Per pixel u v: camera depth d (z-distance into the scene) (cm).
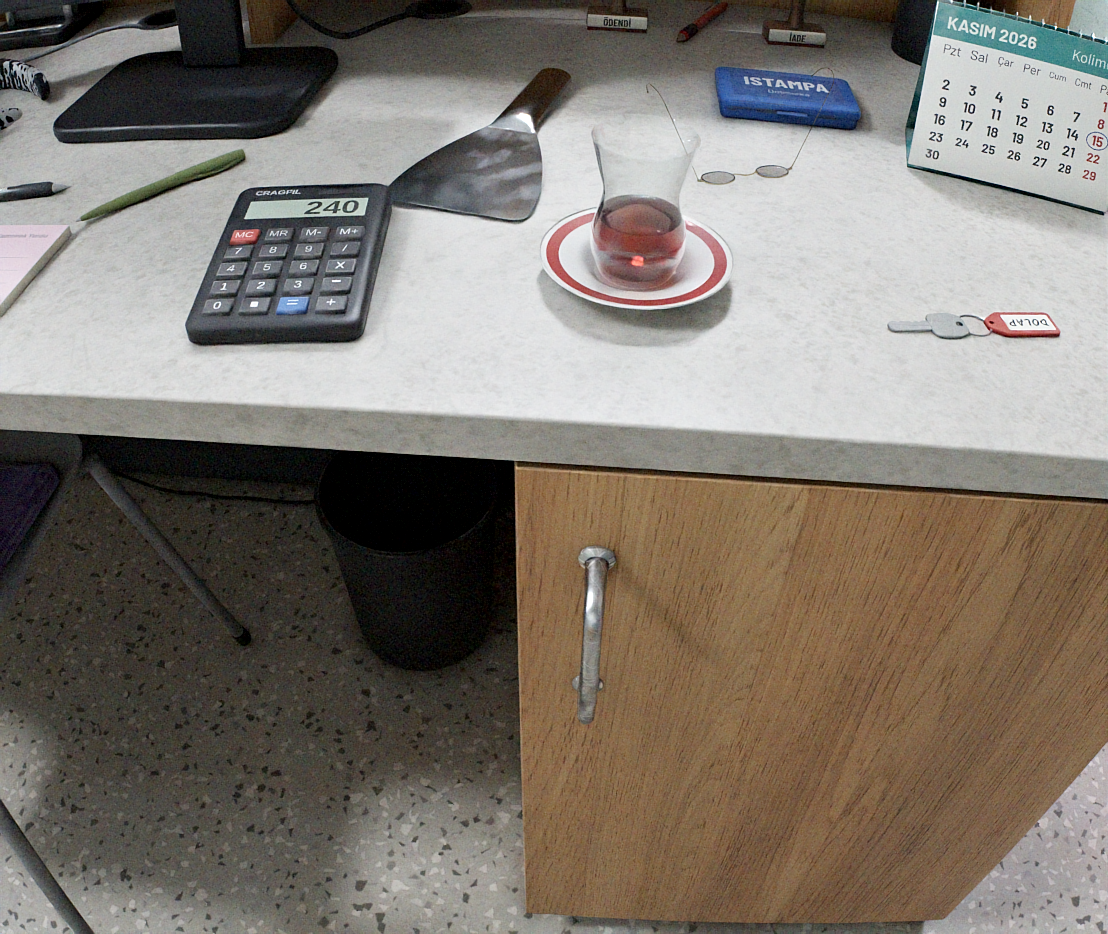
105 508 142.1
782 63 82.5
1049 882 103.2
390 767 114.1
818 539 52.0
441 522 129.9
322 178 64.3
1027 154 65.2
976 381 50.6
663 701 64.3
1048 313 55.8
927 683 61.5
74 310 53.1
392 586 109.4
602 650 60.4
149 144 68.9
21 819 104.5
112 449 144.3
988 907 101.4
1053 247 61.7
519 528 52.8
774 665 60.7
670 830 78.8
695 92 76.4
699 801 74.7
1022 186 66.4
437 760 115.1
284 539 139.2
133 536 138.4
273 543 138.6
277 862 104.2
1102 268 60.3
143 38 87.2
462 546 106.7
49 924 95.4
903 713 64.2
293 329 50.2
